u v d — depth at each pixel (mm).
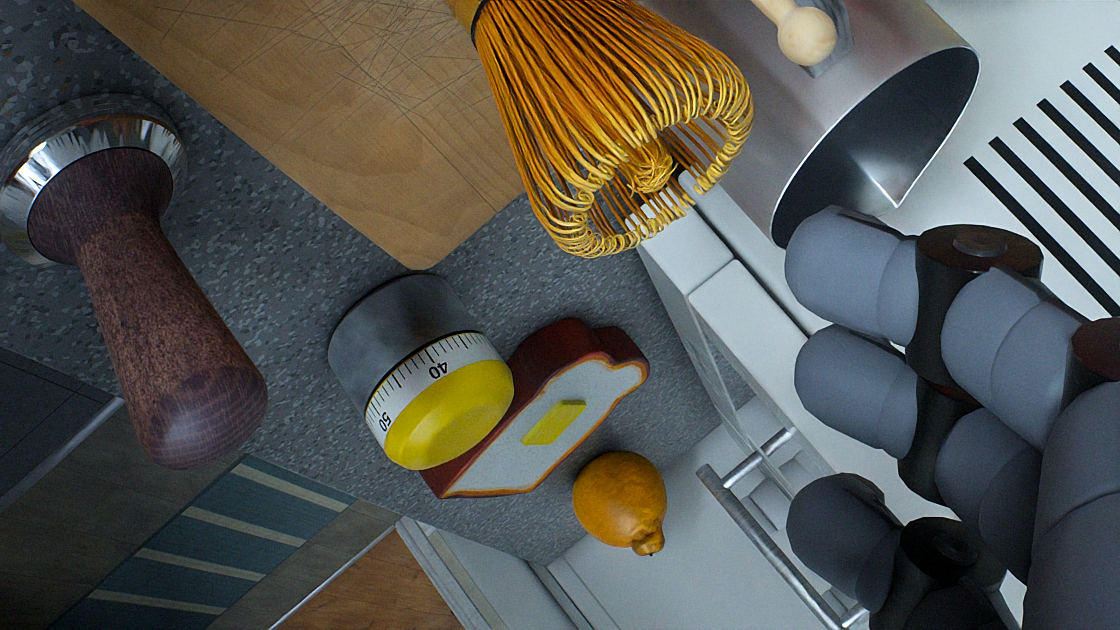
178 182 265
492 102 338
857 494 117
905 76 353
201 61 231
